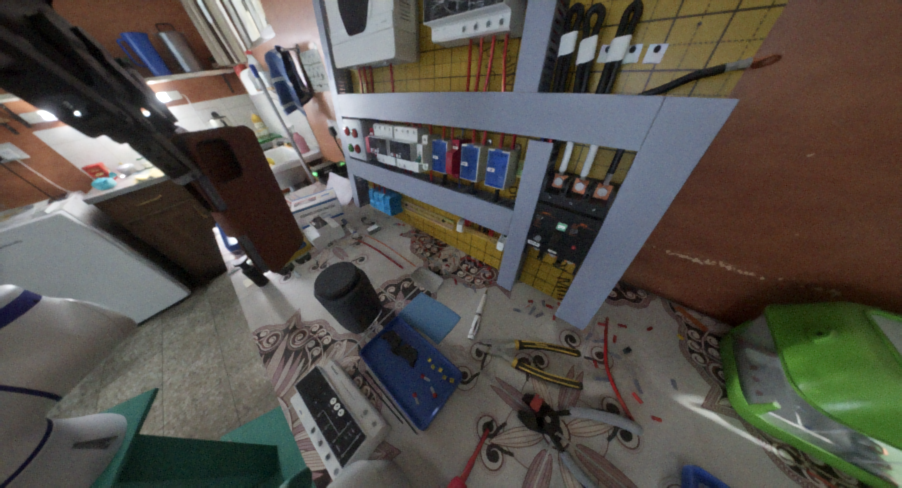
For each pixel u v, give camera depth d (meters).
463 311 0.499
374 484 0.209
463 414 0.352
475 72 0.400
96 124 0.125
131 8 1.209
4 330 0.340
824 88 0.224
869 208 0.246
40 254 1.032
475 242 0.594
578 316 0.409
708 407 0.322
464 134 0.474
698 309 0.444
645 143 0.248
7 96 0.963
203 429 0.958
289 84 0.950
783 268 0.325
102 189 1.172
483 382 0.385
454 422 0.344
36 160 1.163
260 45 1.088
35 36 0.108
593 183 0.341
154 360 1.237
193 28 1.409
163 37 1.262
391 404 0.371
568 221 0.341
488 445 0.319
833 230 0.273
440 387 0.382
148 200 1.289
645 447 0.298
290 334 0.490
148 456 0.503
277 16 0.839
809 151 0.253
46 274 1.066
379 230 0.764
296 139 1.294
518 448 0.313
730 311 0.406
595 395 0.352
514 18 0.296
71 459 0.380
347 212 0.886
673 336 0.408
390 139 0.543
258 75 0.909
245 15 1.287
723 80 0.224
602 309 0.467
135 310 1.376
